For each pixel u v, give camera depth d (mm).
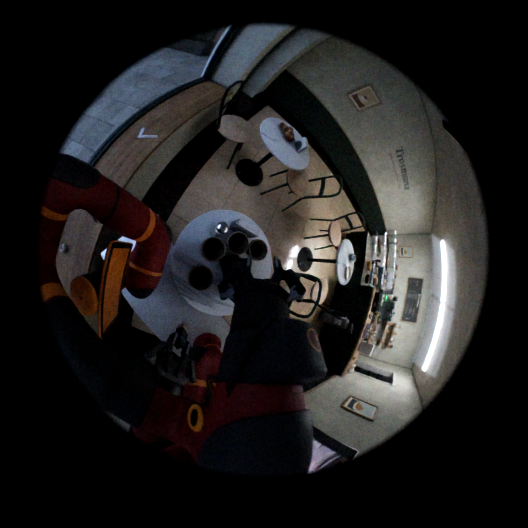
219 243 642
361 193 3250
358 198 3484
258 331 104
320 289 971
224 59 414
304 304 2226
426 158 1111
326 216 2595
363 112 1295
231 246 745
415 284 2654
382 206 3197
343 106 1400
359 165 2493
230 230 747
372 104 1028
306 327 104
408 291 2792
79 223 314
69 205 55
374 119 1290
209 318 825
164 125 561
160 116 522
